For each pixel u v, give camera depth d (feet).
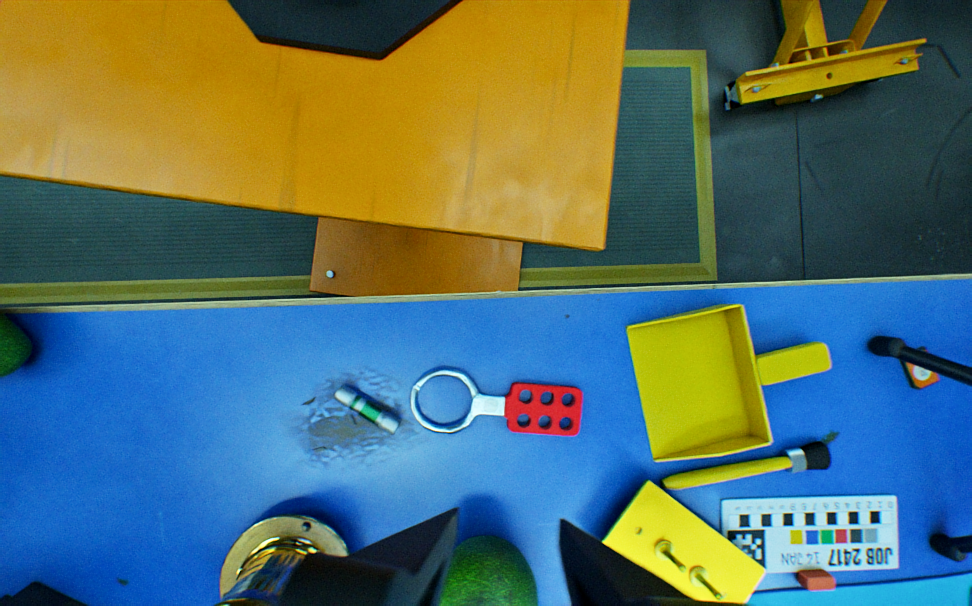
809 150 3.783
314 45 0.900
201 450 1.010
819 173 3.784
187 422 1.009
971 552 1.040
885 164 3.824
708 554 1.009
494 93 0.943
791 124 3.779
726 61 3.756
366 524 1.029
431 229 0.939
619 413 1.075
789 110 3.781
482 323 1.060
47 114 0.882
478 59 0.942
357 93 0.924
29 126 0.879
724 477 1.051
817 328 1.114
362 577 0.246
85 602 0.985
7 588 0.975
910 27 3.872
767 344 1.105
